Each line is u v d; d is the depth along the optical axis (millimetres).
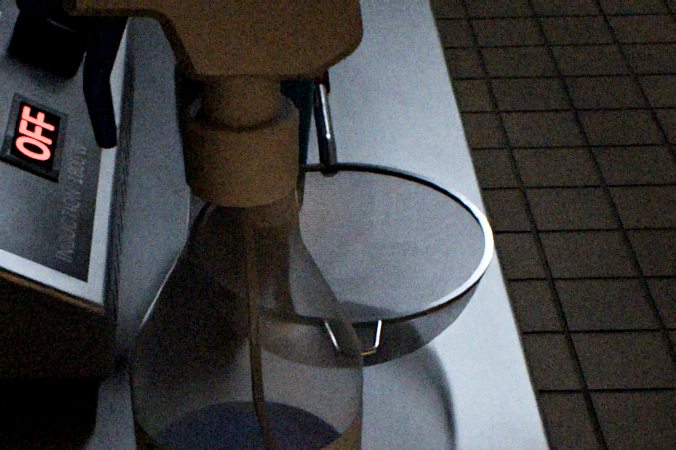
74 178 691
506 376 667
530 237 2444
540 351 2188
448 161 827
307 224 727
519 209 2516
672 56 2981
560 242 2429
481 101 2843
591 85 2886
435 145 843
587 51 3010
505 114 2798
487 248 651
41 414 653
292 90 711
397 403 653
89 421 648
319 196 724
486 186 2582
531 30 3099
